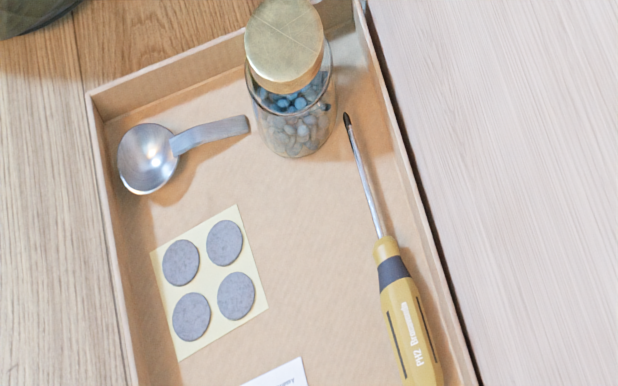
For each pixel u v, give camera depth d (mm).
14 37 838
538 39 467
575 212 462
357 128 802
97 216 770
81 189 780
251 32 722
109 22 845
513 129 526
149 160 784
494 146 563
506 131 538
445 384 715
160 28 844
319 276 748
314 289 744
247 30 722
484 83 560
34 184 781
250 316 733
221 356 721
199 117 804
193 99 811
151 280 745
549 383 546
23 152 793
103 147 770
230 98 812
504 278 591
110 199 743
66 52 832
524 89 498
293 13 729
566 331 504
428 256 738
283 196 775
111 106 788
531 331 560
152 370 716
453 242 694
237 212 768
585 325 476
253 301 736
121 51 833
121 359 723
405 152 749
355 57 830
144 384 696
